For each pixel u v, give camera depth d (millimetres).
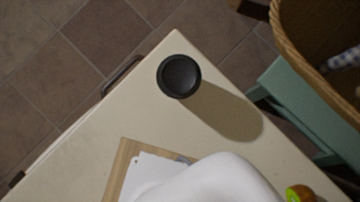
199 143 1023
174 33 1039
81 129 1024
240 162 728
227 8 1909
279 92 1463
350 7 1469
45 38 1898
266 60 1896
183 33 1901
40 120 1876
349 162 1449
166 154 1010
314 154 1872
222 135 1025
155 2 1910
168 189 739
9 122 1875
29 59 1892
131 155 1009
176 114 1027
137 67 1035
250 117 1028
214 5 1909
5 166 1863
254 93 1725
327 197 1017
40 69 1889
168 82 927
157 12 1907
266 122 1027
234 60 1895
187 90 922
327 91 1238
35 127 1874
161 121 1026
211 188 724
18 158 1865
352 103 1449
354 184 1864
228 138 1024
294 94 1462
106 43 1898
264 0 1912
